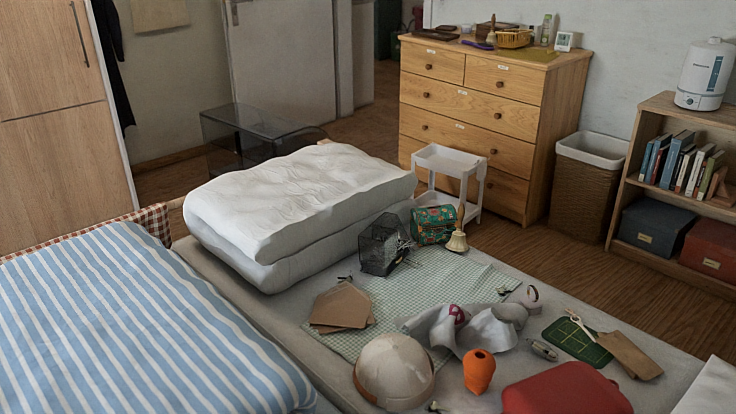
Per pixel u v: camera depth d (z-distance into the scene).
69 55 2.603
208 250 1.905
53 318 1.360
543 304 1.633
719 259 2.500
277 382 1.159
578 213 2.925
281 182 1.866
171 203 1.987
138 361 1.224
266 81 4.020
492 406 1.306
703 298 2.540
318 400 1.331
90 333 1.299
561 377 1.297
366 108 4.923
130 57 3.474
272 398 1.135
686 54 2.395
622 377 1.381
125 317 1.353
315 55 4.260
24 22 2.435
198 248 1.917
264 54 3.930
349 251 1.850
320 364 1.432
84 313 1.371
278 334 1.540
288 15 3.961
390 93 5.302
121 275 1.507
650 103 2.503
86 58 2.618
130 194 3.061
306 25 4.103
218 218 1.708
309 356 1.459
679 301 2.522
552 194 3.013
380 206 1.891
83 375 1.195
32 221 2.752
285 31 3.990
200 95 3.889
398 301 1.648
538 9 3.046
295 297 1.673
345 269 1.798
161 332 1.305
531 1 3.061
